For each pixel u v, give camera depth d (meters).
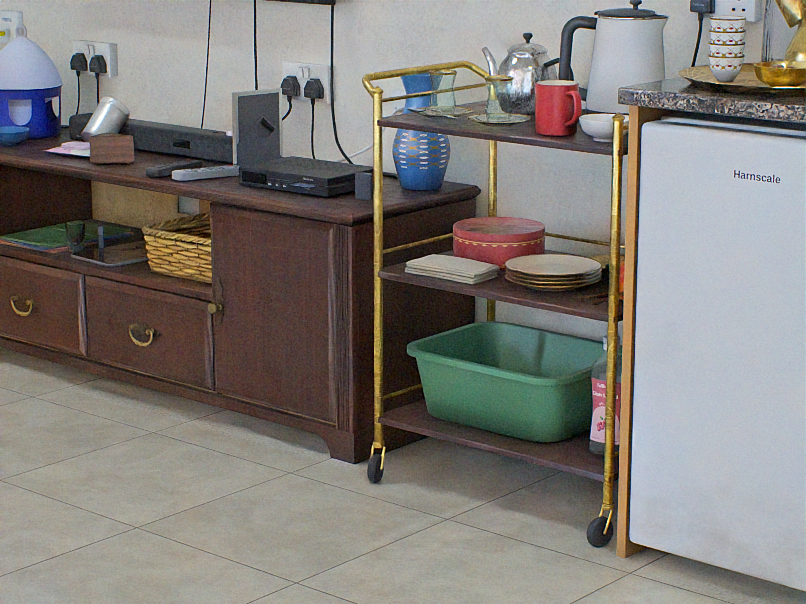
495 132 3.562
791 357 3.158
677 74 3.820
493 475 3.948
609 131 3.424
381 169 3.762
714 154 3.185
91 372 4.554
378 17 4.319
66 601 3.295
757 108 3.098
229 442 4.167
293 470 3.981
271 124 4.389
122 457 4.067
